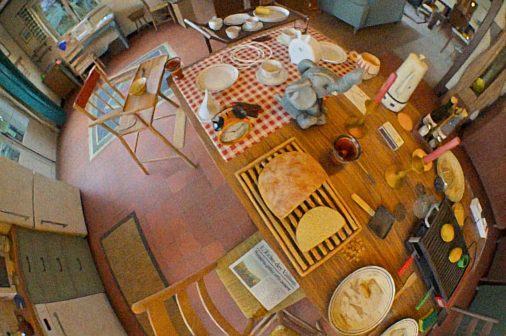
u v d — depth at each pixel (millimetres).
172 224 1277
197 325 417
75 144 1729
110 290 1084
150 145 1547
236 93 698
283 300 668
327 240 458
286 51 777
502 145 540
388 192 507
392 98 566
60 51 1521
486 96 646
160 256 1193
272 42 814
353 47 1839
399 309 351
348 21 1877
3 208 376
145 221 1300
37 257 561
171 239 1237
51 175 1520
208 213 1287
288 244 466
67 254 890
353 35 1955
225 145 592
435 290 314
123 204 1367
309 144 593
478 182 1023
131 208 1348
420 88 1550
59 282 642
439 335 531
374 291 394
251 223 1237
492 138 672
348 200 516
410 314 329
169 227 1270
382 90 393
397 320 335
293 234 475
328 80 431
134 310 270
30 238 574
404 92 506
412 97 1504
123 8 1969
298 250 477
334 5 1838
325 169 558
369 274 414
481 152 883
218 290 1083
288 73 717
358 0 1450
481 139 840
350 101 644
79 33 1712
